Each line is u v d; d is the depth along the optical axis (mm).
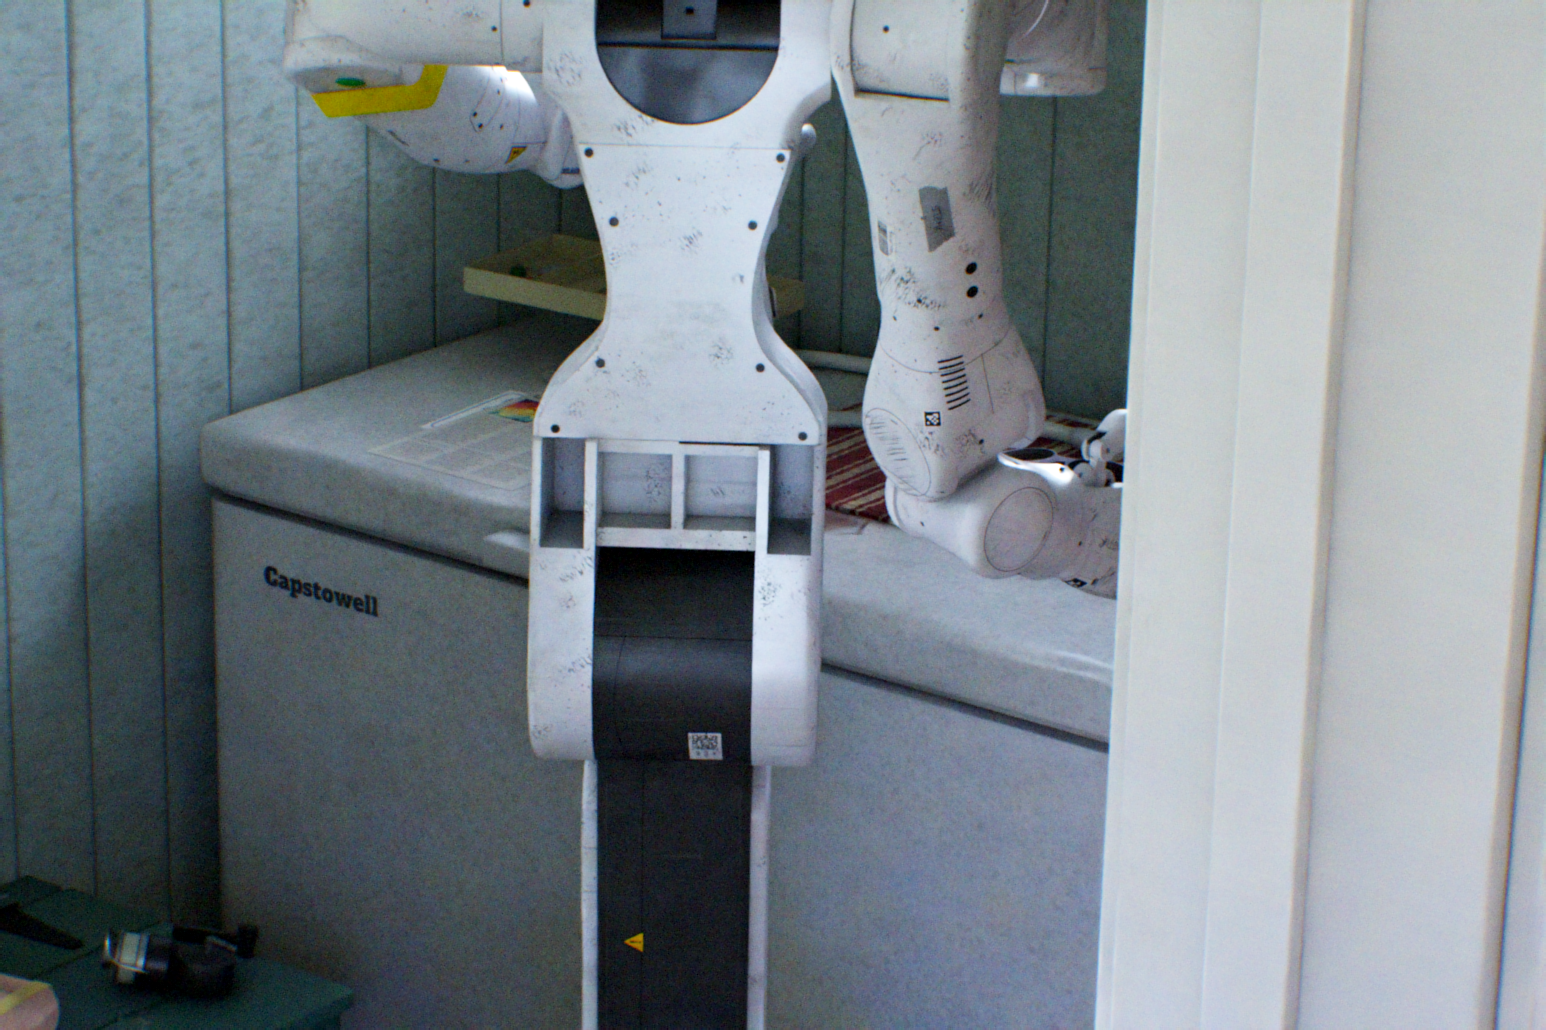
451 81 2989
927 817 3494
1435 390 1556
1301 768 1621
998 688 3411
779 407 2920
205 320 3932
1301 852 1635
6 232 3705
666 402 2921
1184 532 1638
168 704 4005
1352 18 1525
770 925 3627
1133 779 1683
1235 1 1565
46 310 3764
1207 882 1674
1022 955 3471
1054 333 4071
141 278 3852
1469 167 1524
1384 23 1530
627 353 2915
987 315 2728
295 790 3936
